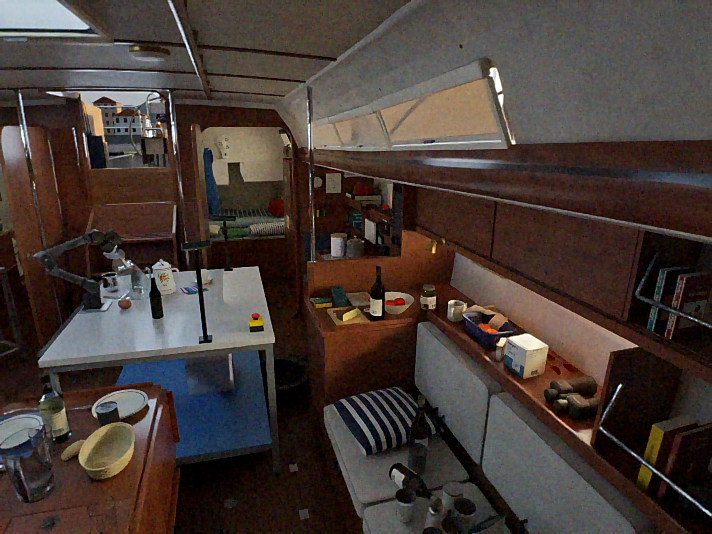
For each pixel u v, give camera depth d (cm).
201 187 316.1
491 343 189.0
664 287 114.4
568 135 79.0
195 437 230.7
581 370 171.7
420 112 131.3
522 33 76.4
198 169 298.7
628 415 126.4
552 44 72.1
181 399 264.2
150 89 285.4
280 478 233.8
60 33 119.3
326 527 203.8
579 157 74.2
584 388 152.4
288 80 220.3
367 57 139.2
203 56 166.5
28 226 291.8
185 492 222.7
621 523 106.6
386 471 178.6
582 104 72.3
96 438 149.6
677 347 109.3
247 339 206.8
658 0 51.6
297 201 410.1
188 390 267.4
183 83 252.2
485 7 78.2
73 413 169.6
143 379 285.1
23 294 454.3
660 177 58.9
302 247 425.6
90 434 157.8
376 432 187.3
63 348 194.7
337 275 260.6
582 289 139.8
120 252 242.8
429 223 245.5
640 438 131.7
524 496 145.1
